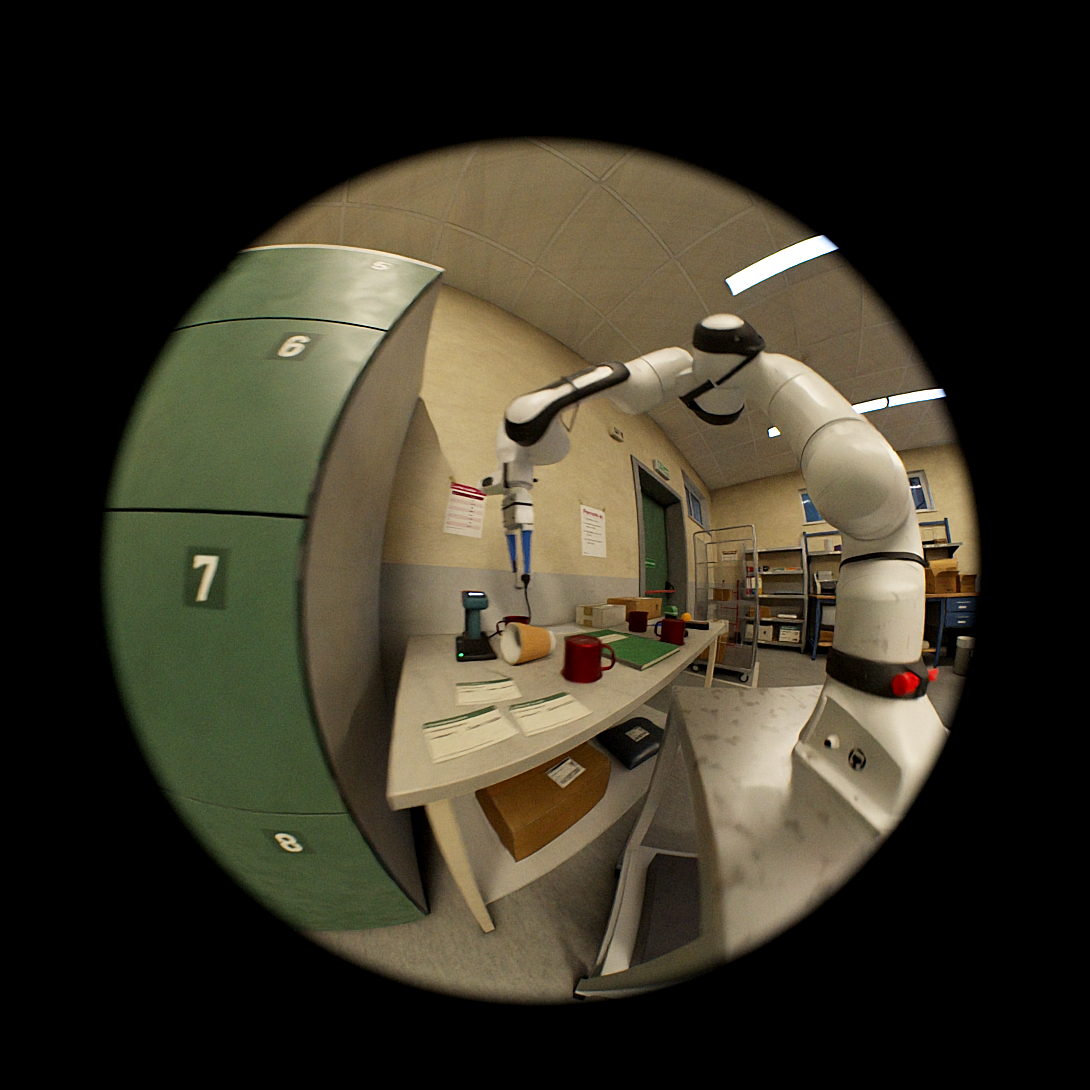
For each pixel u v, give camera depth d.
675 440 2.119
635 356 1.141
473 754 0.168
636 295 0.646
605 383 0.255
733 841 0.051
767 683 1.250
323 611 0.197
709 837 0.067
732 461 2.215
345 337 0.133
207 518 0.070
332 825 0.096
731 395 0.212
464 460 0.726
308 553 0.159
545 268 0.543
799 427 0.126
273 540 0.124
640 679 0.351
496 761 0.162
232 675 0.080
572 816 0.369
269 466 0.113
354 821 0.119
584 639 0.399
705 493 2.978
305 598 0.156
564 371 1.090
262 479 0.110
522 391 0.889
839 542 1.377
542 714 0.252
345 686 0.240
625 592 1.265
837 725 0.069
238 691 0.081
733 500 2.857
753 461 2.051
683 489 2.159
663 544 2.087
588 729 0.222
